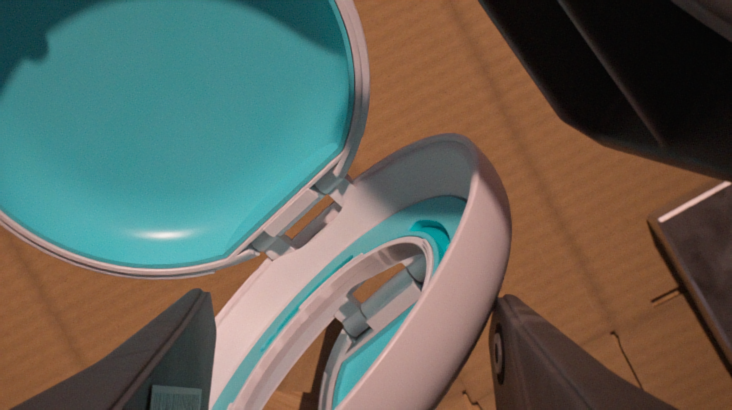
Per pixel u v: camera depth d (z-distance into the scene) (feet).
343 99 0.646
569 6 0.381
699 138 0.373
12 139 0.691
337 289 0.637
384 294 0.566
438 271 0.439
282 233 0.684
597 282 1.731
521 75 1.686
